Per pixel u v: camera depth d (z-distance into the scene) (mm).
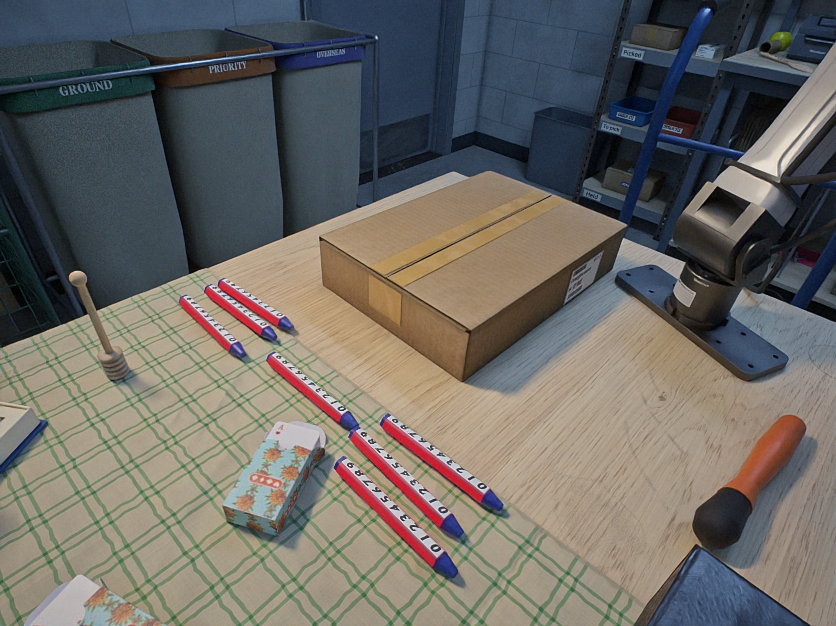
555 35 2850
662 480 404
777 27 2181
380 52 2703
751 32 2250
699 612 244
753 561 354
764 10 2173
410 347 515
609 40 2669
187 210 1790
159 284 1748
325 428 426
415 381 477
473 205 635
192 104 1552
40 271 1798
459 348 458
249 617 307
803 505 392
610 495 391
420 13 2785
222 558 334
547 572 339
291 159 1969
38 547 332
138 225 1596
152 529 347
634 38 2297
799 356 539
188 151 1632
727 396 485
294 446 379
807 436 449
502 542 354
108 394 441
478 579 333
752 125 1908
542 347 527
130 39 1676
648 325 568
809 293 867
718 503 356
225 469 388
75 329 504
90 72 1302
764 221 462
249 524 347
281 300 566
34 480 371
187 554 335
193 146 1628
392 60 2791
